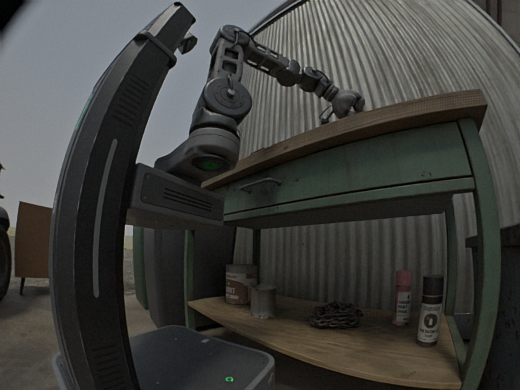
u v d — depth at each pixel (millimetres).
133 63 186
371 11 1154
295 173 522
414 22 891
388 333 519
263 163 570
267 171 593
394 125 341
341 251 1258
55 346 381
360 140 410
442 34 750
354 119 382
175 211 334
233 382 338
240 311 803
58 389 194
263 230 1749
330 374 687
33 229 736
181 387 284
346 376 658
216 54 368
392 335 499
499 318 278
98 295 169
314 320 619
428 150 310
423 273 905
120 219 217
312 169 488
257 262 1284
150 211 281
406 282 580
